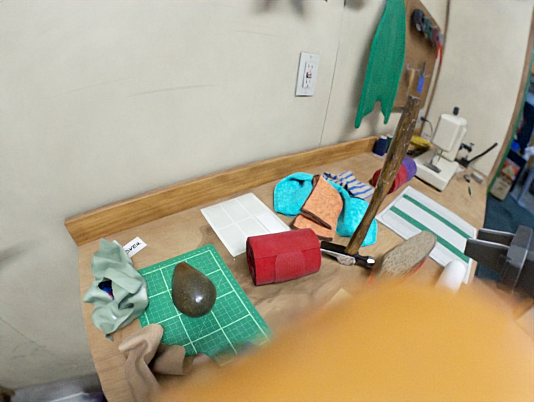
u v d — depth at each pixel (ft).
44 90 0.660
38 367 1.196
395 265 1.077
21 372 0.975
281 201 1.737
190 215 1.586
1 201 0.674
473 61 2.675
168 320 0.921
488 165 3.185
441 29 2.763
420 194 2.148
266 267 1.045
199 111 1.340
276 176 2.063
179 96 1.203
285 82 1.607
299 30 1.390
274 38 1.328
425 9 1.994
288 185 1.929
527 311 2.252
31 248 0.939
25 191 0.800
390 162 0.906
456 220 1.803
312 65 1.629
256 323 0.976
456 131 1.913
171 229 1.447
